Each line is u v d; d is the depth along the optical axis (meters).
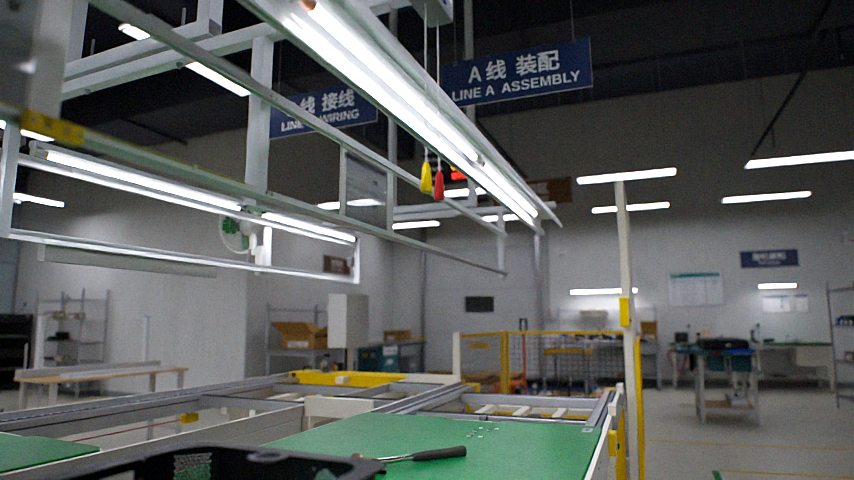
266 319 7.185
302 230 3.455
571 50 2.999
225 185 1.182
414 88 1.478
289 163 8.260
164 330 7.689
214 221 7.580
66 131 0.822
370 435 1.759
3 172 1.766
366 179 1.821
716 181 9.274
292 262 8.184
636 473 2.994
